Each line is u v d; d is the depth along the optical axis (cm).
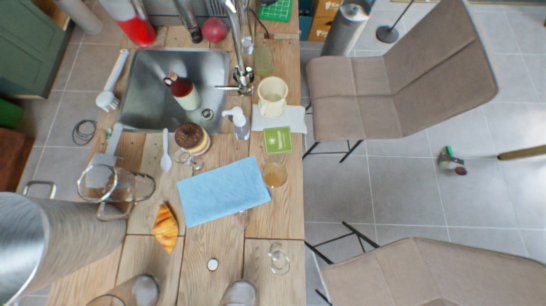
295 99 58.9
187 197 50.7
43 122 160.0
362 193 144.6
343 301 64.4
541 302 41.9
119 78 60.8
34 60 151.2
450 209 141.6
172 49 63.4
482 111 163.0
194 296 45.0
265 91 55.2
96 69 174.1
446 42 63.6
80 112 162.5
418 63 73.2
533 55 178.4
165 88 80.2
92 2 195.7
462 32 59.3
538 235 136.9
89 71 173.5
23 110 161.4
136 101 63.1
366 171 149.1
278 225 49.1
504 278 46.7
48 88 166.2
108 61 176.4
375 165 150.4
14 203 34.7
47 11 172.2
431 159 151.7
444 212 141.0
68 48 180.3
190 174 52.6
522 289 44.2
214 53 64.1
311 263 132.0
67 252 32.6
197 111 78.1
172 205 50.4
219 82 79.2
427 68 70.2
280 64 62.3
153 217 49.6
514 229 137.9
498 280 48.0
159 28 66.2
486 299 51.9
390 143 155.3
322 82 86.6
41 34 155.3
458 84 59.9
